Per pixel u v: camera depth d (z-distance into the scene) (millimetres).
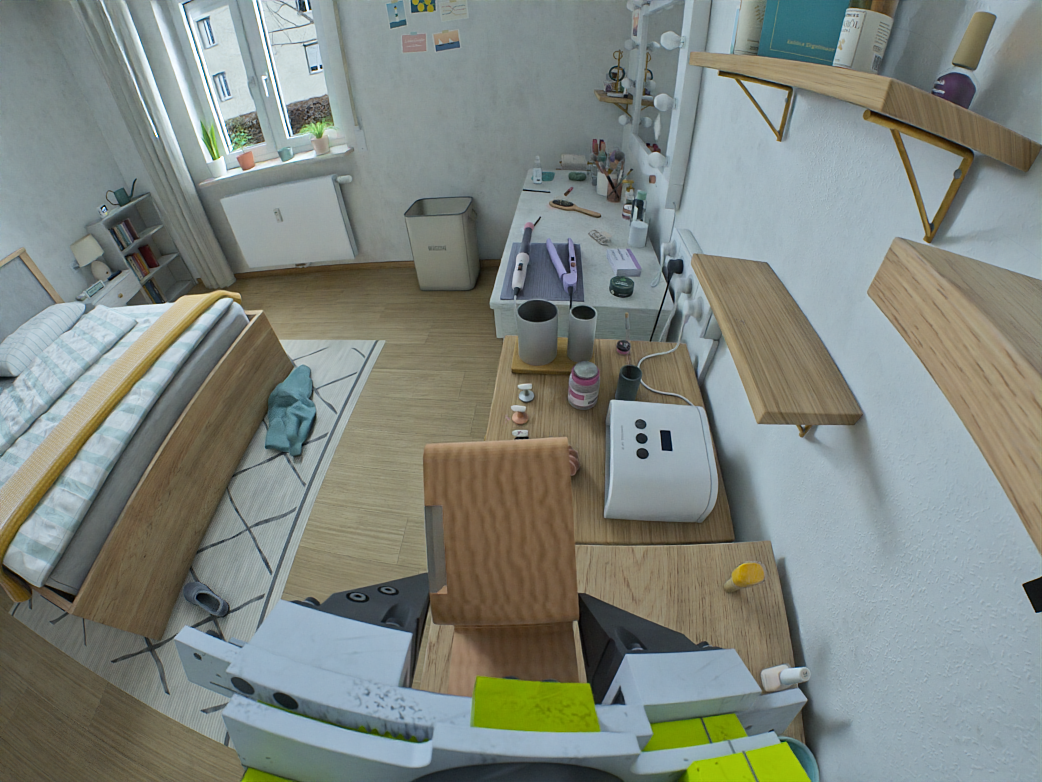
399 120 1860
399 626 101
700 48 661
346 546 1268
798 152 412
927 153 211
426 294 2361
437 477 145
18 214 1217
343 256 2426
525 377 803
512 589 135
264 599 1089
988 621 147
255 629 1010
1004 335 64
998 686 126
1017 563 138
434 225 2046
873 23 165
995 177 155
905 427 263
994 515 162
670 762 65
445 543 139
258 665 67
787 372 362
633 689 91
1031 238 137
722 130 650
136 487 938
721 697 86
